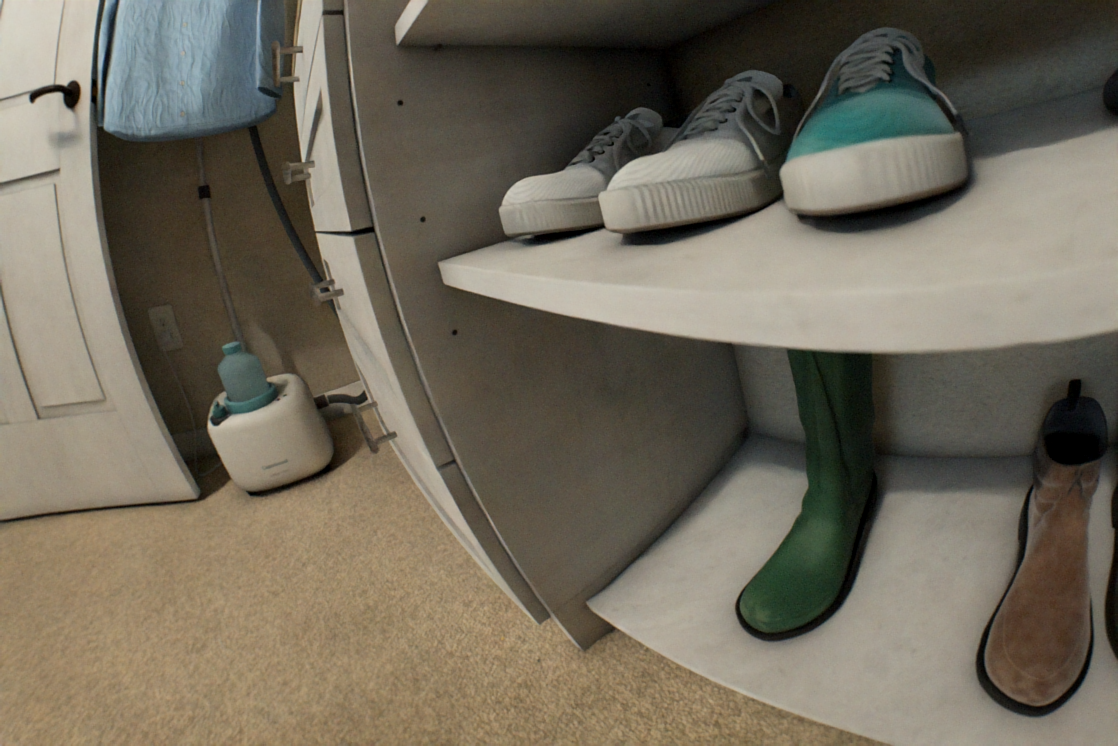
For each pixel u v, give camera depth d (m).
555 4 0.323
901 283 0.088
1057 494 0.144
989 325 0.071
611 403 0.380
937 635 0.119
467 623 0.270
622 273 0.170
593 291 0.165
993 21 0.306
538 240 0.309
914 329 0.083
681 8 0.410
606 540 0.321
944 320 0.078
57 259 0.275
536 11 0.326
